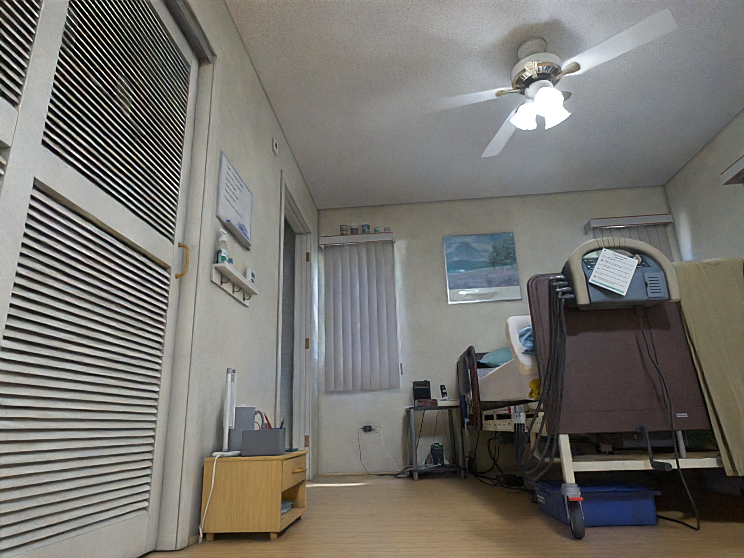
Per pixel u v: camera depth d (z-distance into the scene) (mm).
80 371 1316
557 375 1712
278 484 1760
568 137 3669
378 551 1515
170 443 1707
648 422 1700
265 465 1784
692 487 2657
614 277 1717
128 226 1551
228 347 2182
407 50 2766
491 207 4558
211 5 2219
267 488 1759
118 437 1461
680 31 2695
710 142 3762
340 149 3726
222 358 2104
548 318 1830
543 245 4399
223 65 2330
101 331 1418
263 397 2652
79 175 1328
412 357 4209
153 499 1603
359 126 3449
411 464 3788
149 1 1780
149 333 1665
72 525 1229
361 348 4180
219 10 2319
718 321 1766
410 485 3168
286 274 4550
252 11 2475
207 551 1588
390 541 1642
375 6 2470
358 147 3707
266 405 2698
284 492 2149
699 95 3238
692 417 1696
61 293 1250
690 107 3361
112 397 1432
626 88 3146
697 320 1770
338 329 4250
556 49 2796
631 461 1674
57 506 1186
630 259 1761
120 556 1410
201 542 1722
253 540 1726
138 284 1618
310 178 4142
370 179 4192
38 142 1121
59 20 1216
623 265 1747
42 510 1137
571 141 3723
